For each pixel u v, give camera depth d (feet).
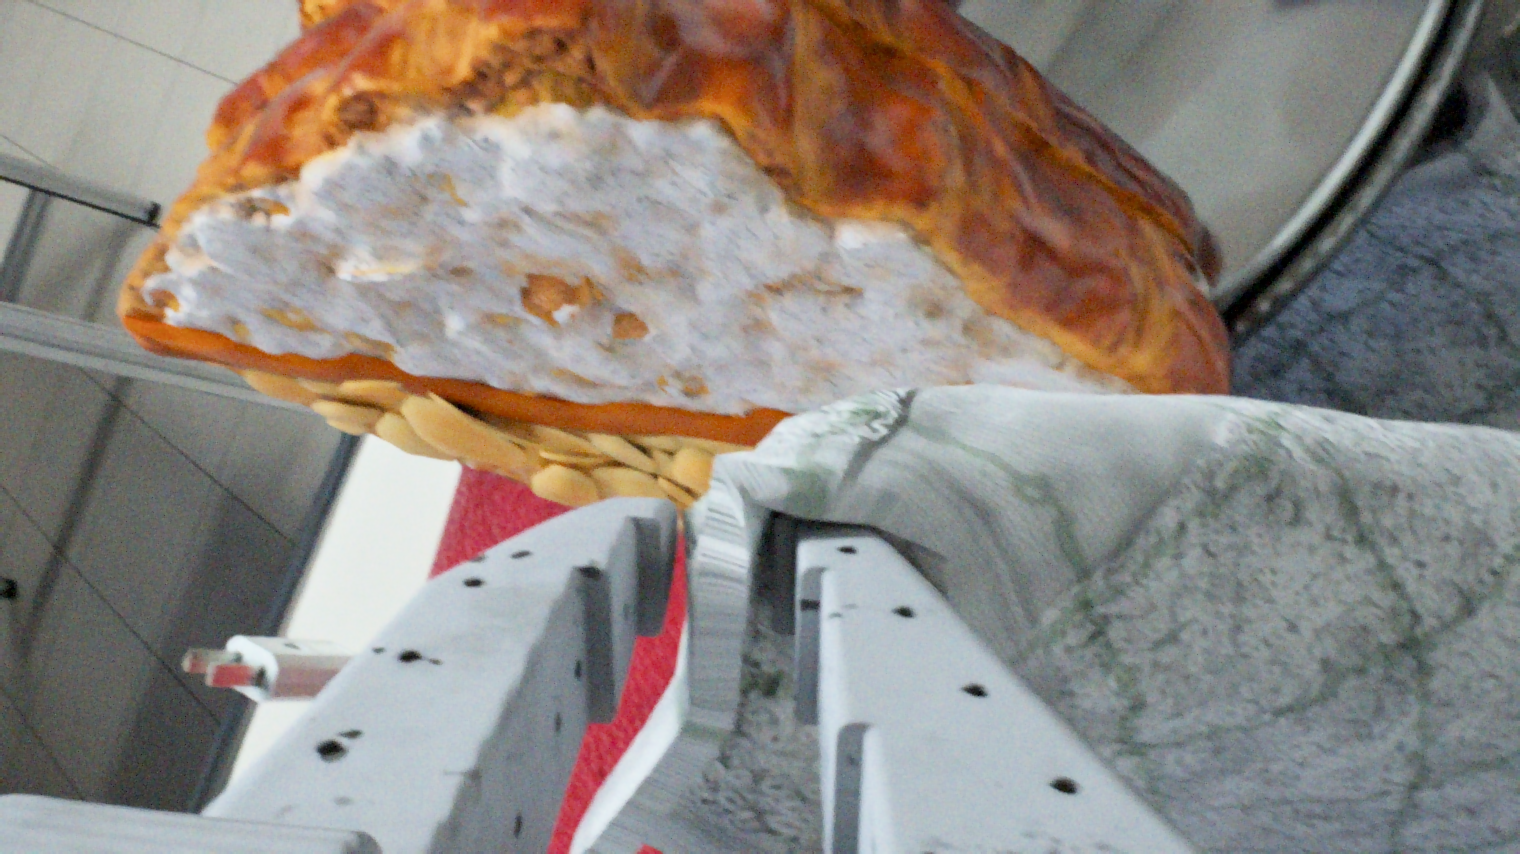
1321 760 0.481
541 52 0.444
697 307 0.528
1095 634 0.387
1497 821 0.556
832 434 0.342
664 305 0.531
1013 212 0.485
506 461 0.657
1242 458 0.402
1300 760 0.479
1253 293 0.679
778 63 0.466
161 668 6.752
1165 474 0.384
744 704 0.382
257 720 1.440
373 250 0.542
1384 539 0.430
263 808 0.223
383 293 0.569
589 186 0.480
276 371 0.632
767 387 0.557
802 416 0.358
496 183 0.495
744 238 0.484
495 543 1.223
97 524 7.388
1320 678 0.438
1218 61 0.672
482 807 0.237
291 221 0.543
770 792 0.389
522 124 0.467
